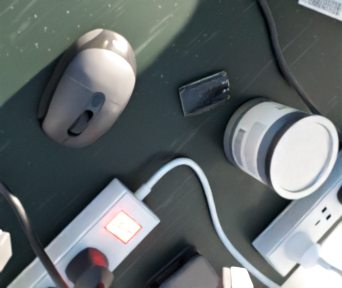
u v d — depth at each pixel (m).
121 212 0.335
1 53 0.281
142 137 0.355
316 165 0.363
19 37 0.283
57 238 0.345
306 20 0.394
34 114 0.305
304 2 0.385
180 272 0.402
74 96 0.281
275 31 0.374
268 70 0.394
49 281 0.326
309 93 0.430
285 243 0.450
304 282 0.535
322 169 0.369
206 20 0.345
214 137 0.391
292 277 0.550
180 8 0.330
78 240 0.327
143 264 0.405
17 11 0.277
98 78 0.281
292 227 0.449
